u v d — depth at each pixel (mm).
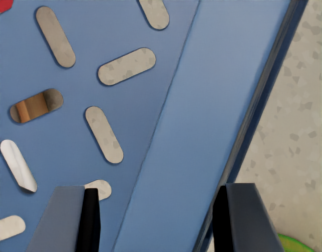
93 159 226
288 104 491
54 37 560
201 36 84
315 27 472
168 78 213
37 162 230
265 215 118
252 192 123
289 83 488
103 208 230
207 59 84
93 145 225
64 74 220
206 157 88
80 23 215
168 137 88
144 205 91
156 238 92
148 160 89
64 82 221
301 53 480
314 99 483
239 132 87
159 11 517
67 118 224
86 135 224
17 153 536
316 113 485
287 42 181
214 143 87
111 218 230
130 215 92
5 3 516
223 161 87
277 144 501
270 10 81
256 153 510
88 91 220
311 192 499
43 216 119
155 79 214
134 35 212
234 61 84
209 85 85
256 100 161
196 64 85
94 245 119
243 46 83
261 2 81
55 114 224
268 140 504
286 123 495
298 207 506
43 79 222
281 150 501
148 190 90
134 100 218
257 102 176
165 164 89
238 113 85
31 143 229
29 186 538
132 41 213
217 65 84
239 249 111
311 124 488
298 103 488
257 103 180
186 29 208
